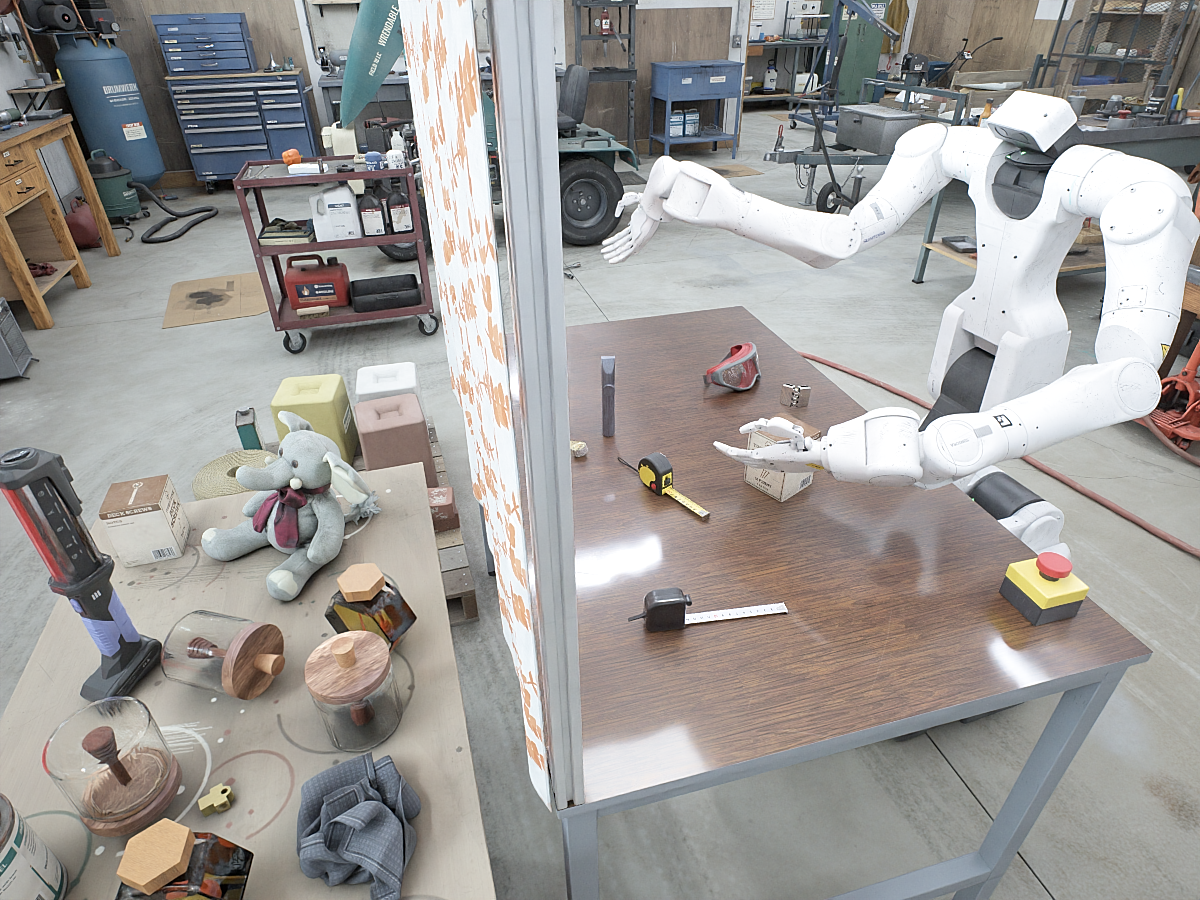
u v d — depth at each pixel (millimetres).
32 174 3880
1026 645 908
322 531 1064
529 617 582
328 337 3646
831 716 824
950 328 1439
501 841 1460
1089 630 927
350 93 4282
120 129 5655
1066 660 887
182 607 1030
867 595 987
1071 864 1404
